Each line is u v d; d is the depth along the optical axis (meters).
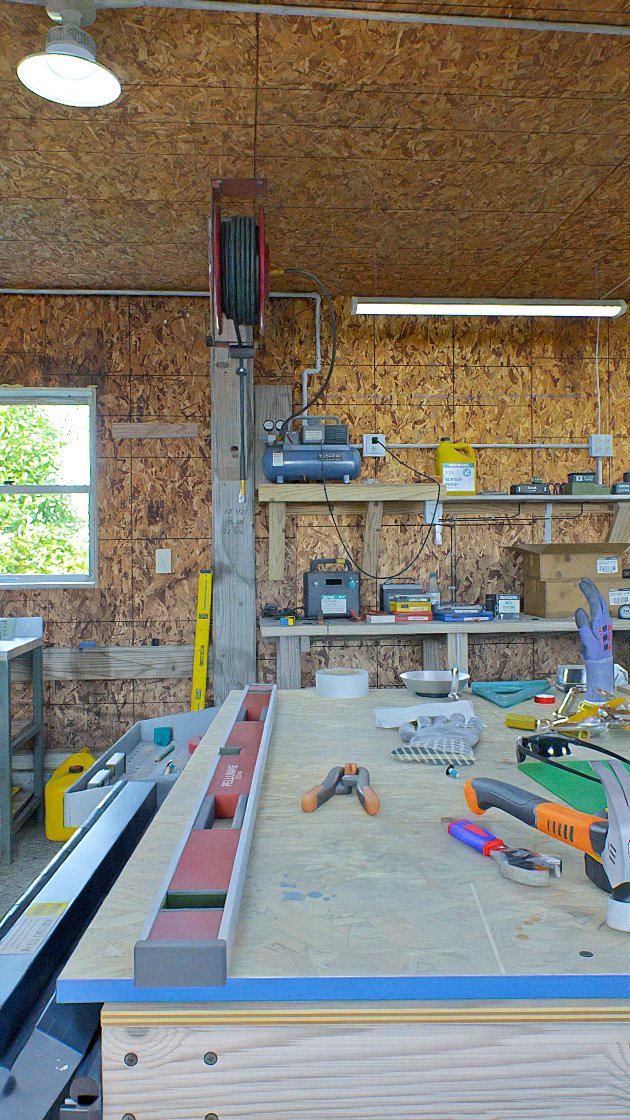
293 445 4.017
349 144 2.694
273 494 3.862
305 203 3.148
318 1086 0.615
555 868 0.806
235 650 4.194
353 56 2.212
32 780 4.066
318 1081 0.615
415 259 3.766
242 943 0.680
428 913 0.733
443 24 2.081
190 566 4.234
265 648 4.266
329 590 3.967
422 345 4.313
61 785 3.746
